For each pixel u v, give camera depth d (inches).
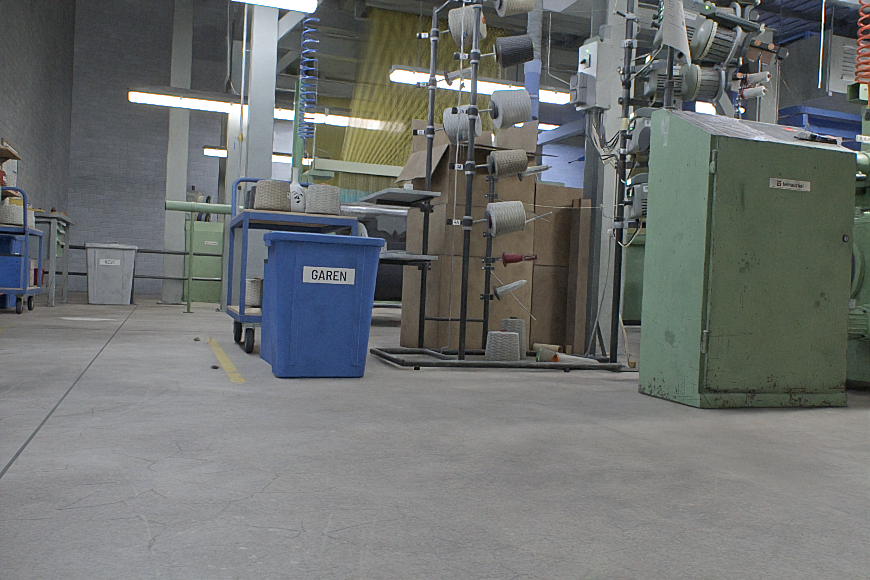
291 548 42.37
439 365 132.43
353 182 292.04
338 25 310.95
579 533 47.28
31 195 352.06
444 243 162.41
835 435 86.16
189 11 349.38
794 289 106.08
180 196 350.20
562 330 180.14
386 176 298.65
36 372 107.38
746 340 103.57
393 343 186.32
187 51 349.55
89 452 62.27
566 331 177.86
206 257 391.33
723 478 63.32
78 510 47.29
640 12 268.01
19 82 313.76
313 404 90.98
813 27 526.14
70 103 473.73
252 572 38.69
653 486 59.64
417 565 40.69
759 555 44.75
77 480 53.93
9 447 62.72
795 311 106.24
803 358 106.93
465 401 98.77
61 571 37.71
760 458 71.91
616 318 143.43
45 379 101.16
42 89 369.84
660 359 109.90
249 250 222.62
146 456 61.81
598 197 157.12
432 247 166.96
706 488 59.77
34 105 350.14
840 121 404.44
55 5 398.90
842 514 54.20
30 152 345.02
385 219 248.77
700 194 103.06
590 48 153.72
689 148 105.63
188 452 63.84
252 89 221.70
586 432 81.05
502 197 169.27
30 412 78.03
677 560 43.28
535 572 40.46
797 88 289.17
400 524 47.44
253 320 144.76
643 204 136.61
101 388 95.74
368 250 115.98
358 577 38.67
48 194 401.84
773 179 104.30
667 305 108.87
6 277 229.79
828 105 299.20
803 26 523.47
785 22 521.26
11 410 78.64
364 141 292.70
